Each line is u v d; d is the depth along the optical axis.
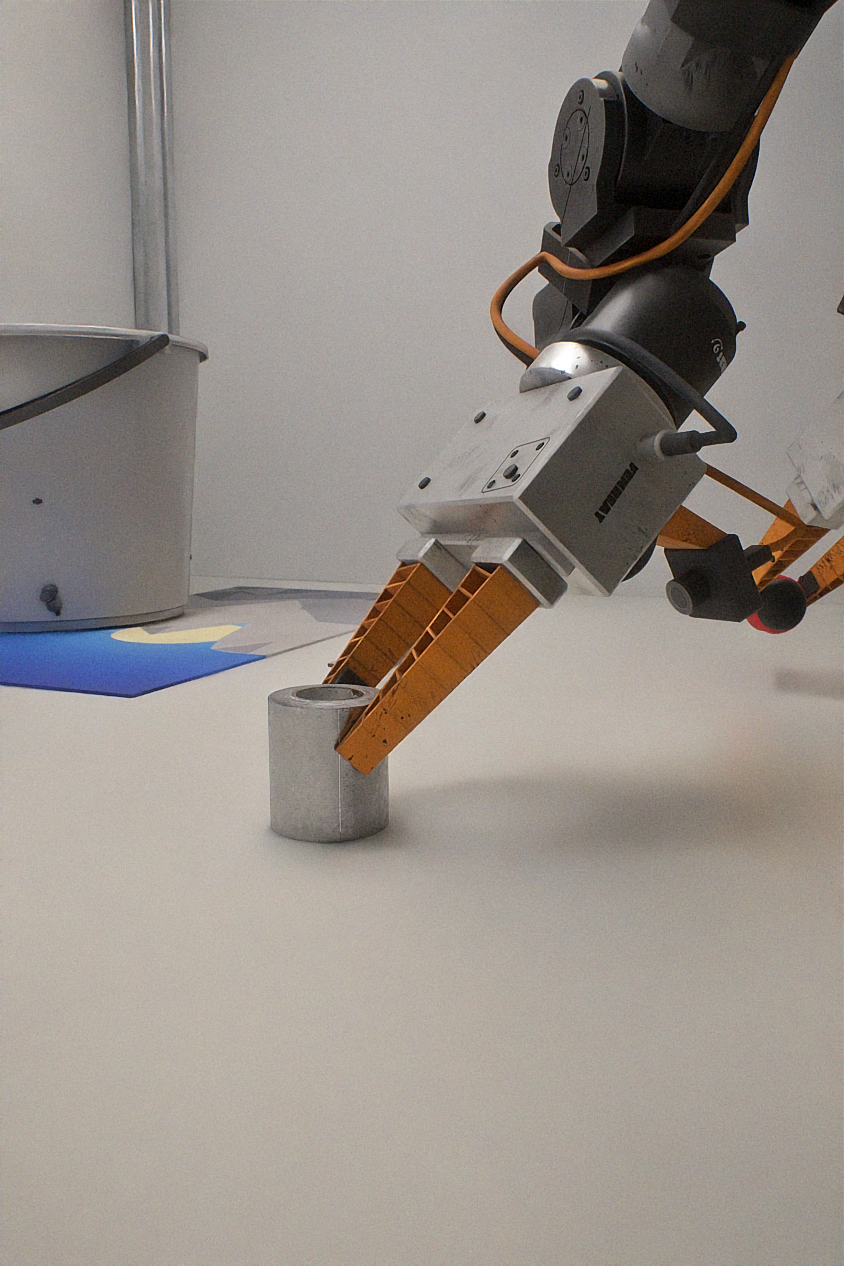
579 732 0.548
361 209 1.242
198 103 1.305
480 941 0.301
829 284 1.060
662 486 0.381
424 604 0.439
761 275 1.083
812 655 0.787
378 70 1.210
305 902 0.329
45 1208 0.191
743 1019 0.258
